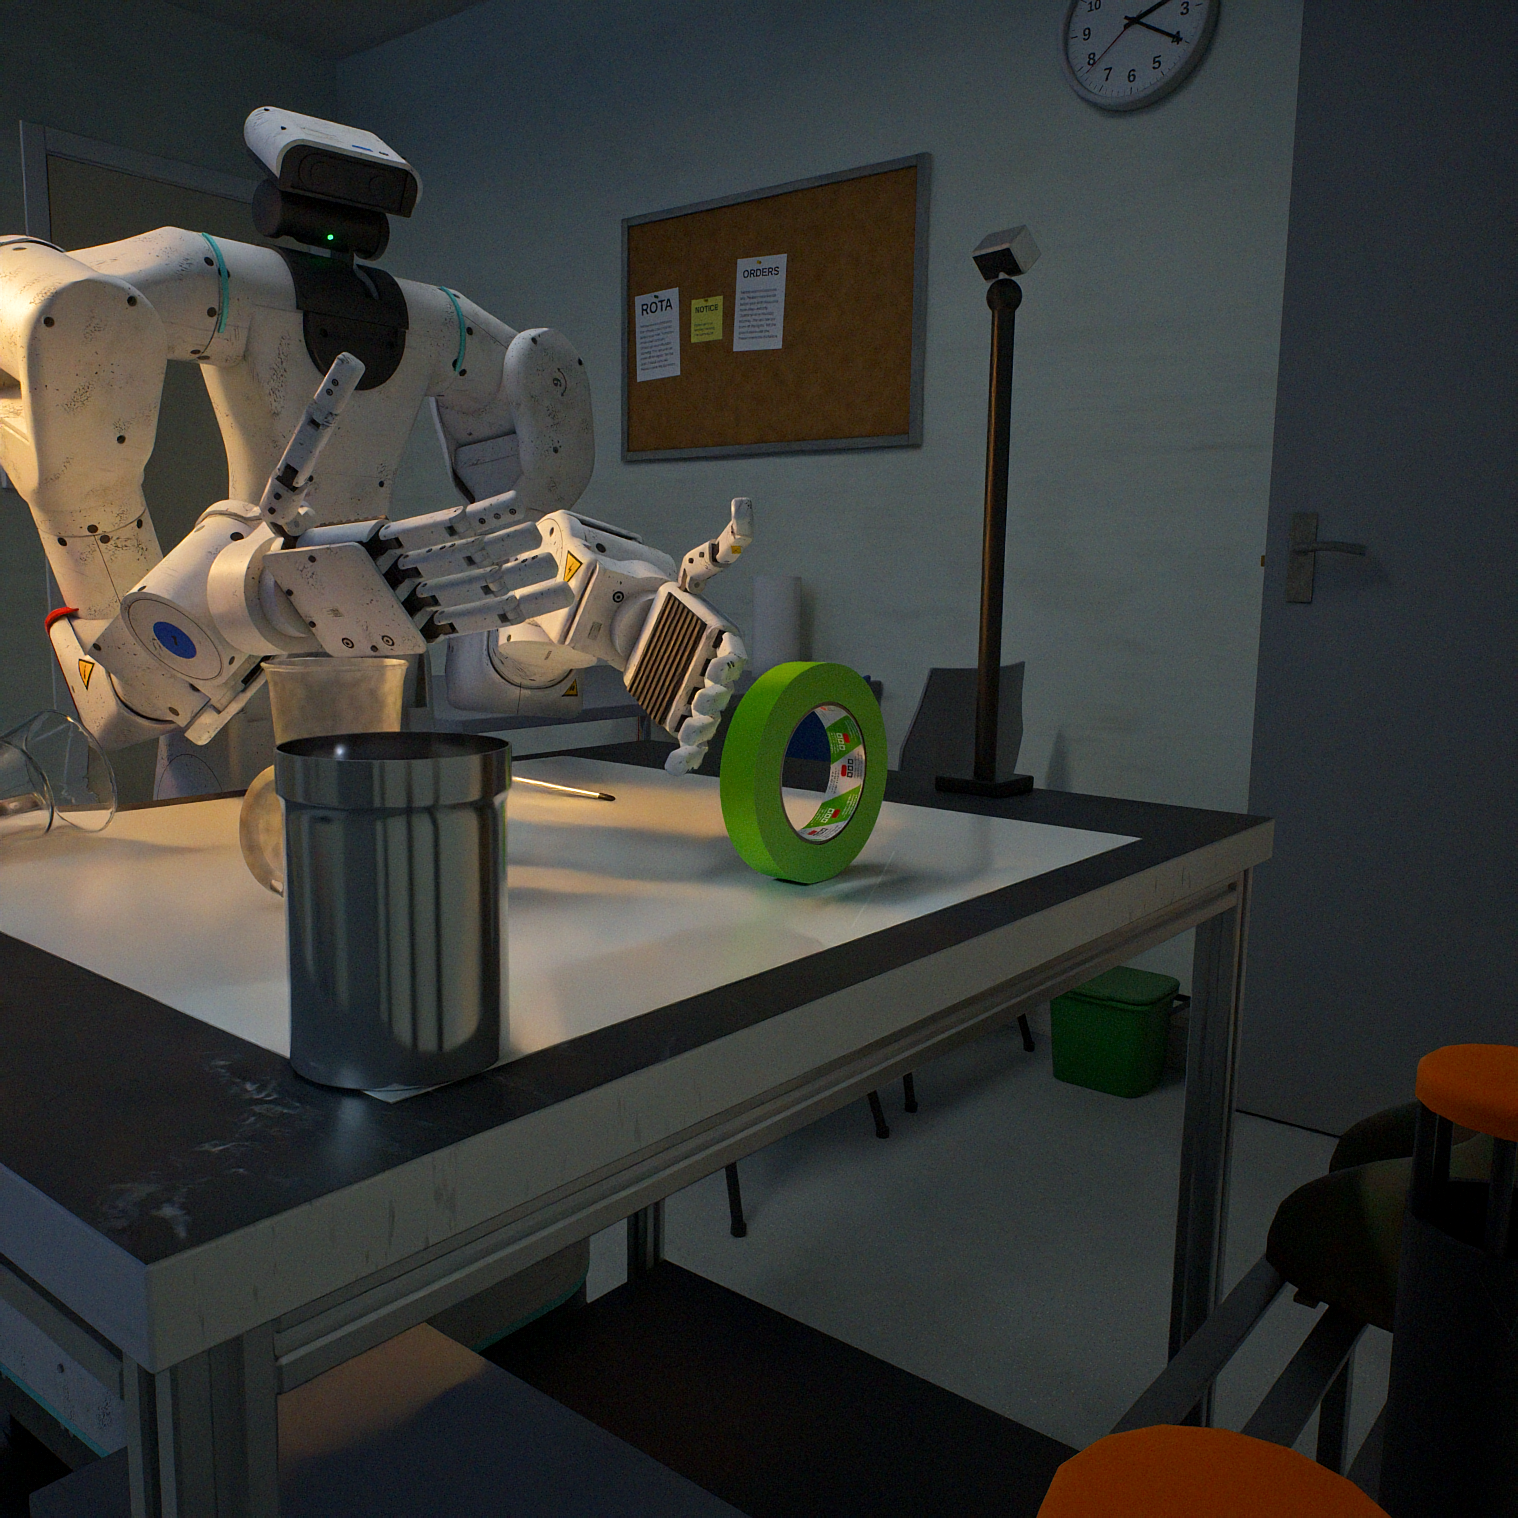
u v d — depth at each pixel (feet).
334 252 3.876
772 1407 3.861
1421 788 7.094
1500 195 6.592
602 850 2.700
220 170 12.469
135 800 12.446
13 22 10.980
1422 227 6.824
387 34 12.595
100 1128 1.338
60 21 11.258
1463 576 6.865
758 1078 1.696
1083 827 3.047
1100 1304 5.807
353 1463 2.799
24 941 1.987
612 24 10.899
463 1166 1.329
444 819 1.417
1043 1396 5.147
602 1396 3.900
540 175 11.603
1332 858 7.421
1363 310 7.039
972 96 8.930
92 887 2.325
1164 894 2.705
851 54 9.493
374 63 12.891
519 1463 2.807
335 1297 1.264
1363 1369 5.356
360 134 3.778
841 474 9.910
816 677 2.380
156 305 3.327
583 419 4.379
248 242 12.751
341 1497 2.696
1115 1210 6.675
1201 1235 3.298
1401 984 7.257
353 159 3.598
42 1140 1.308
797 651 9.933
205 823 2.921
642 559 3.111
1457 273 6.744
